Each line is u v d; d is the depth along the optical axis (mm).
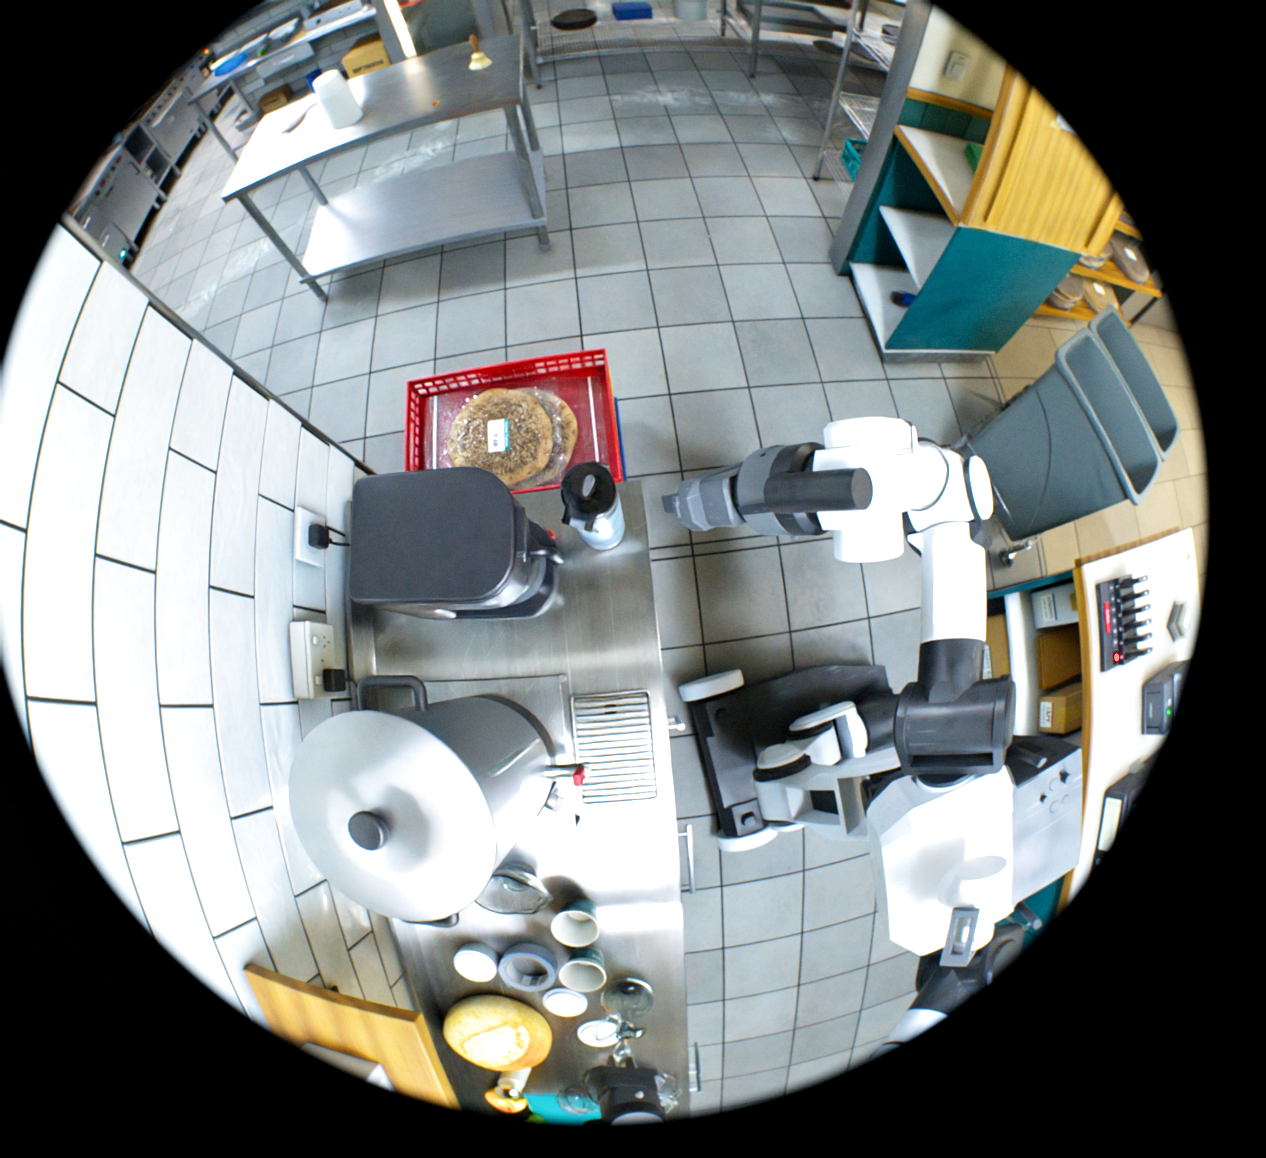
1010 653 1253
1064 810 415
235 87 2416
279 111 1612
